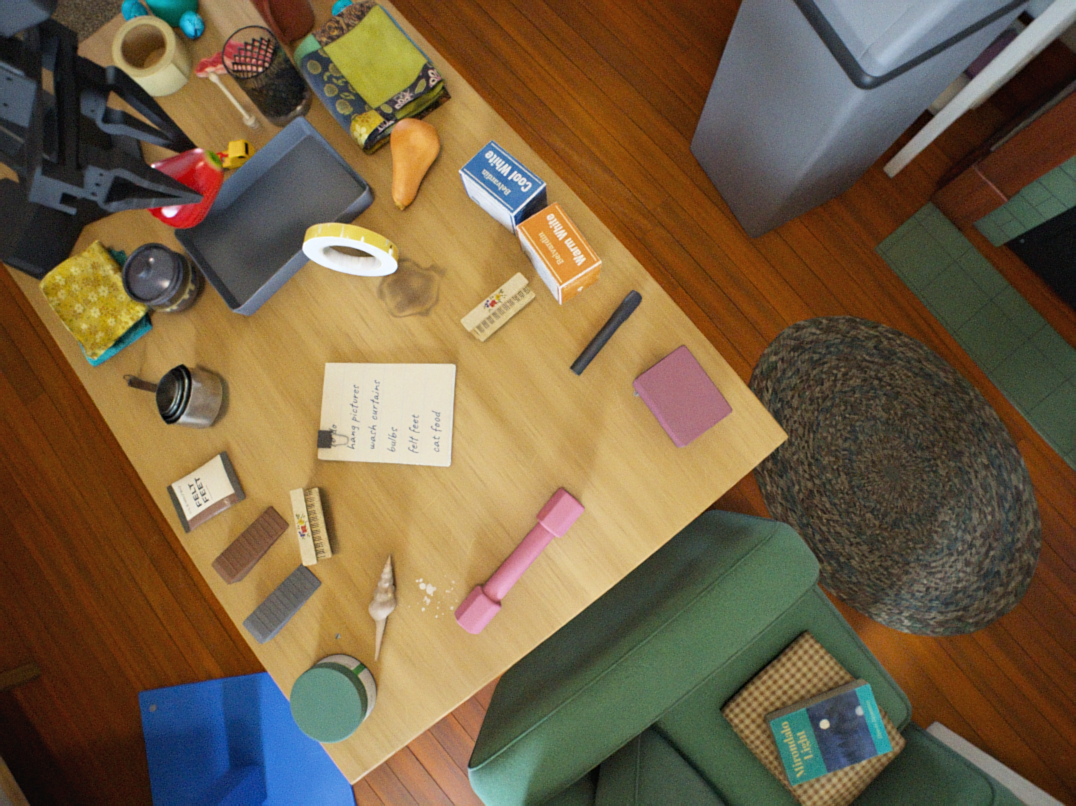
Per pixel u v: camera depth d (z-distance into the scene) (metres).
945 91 1.254
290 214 0.717
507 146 0.710
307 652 0.662
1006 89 1.377
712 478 0.652
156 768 1.379
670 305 0.675
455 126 0.718
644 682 0.767
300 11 0.715
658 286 0.678
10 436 1.517
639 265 0.682
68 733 1.417
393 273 0.702
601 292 0.682
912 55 0.793
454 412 0.679
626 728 0.763
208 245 0.721
